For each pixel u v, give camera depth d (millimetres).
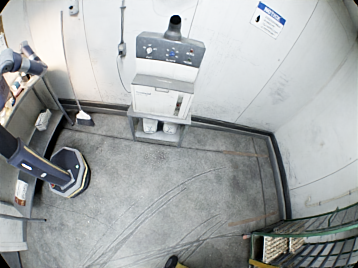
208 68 990
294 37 554
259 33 642
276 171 1576
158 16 621
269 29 586
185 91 822
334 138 691
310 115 1073
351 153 429
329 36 334
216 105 1378
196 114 1530
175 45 657
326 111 814
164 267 721
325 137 825
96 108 1443
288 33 550
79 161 909
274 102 1232
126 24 646
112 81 1104
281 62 798
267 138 1908
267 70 908
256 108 1358
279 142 1623
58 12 346
